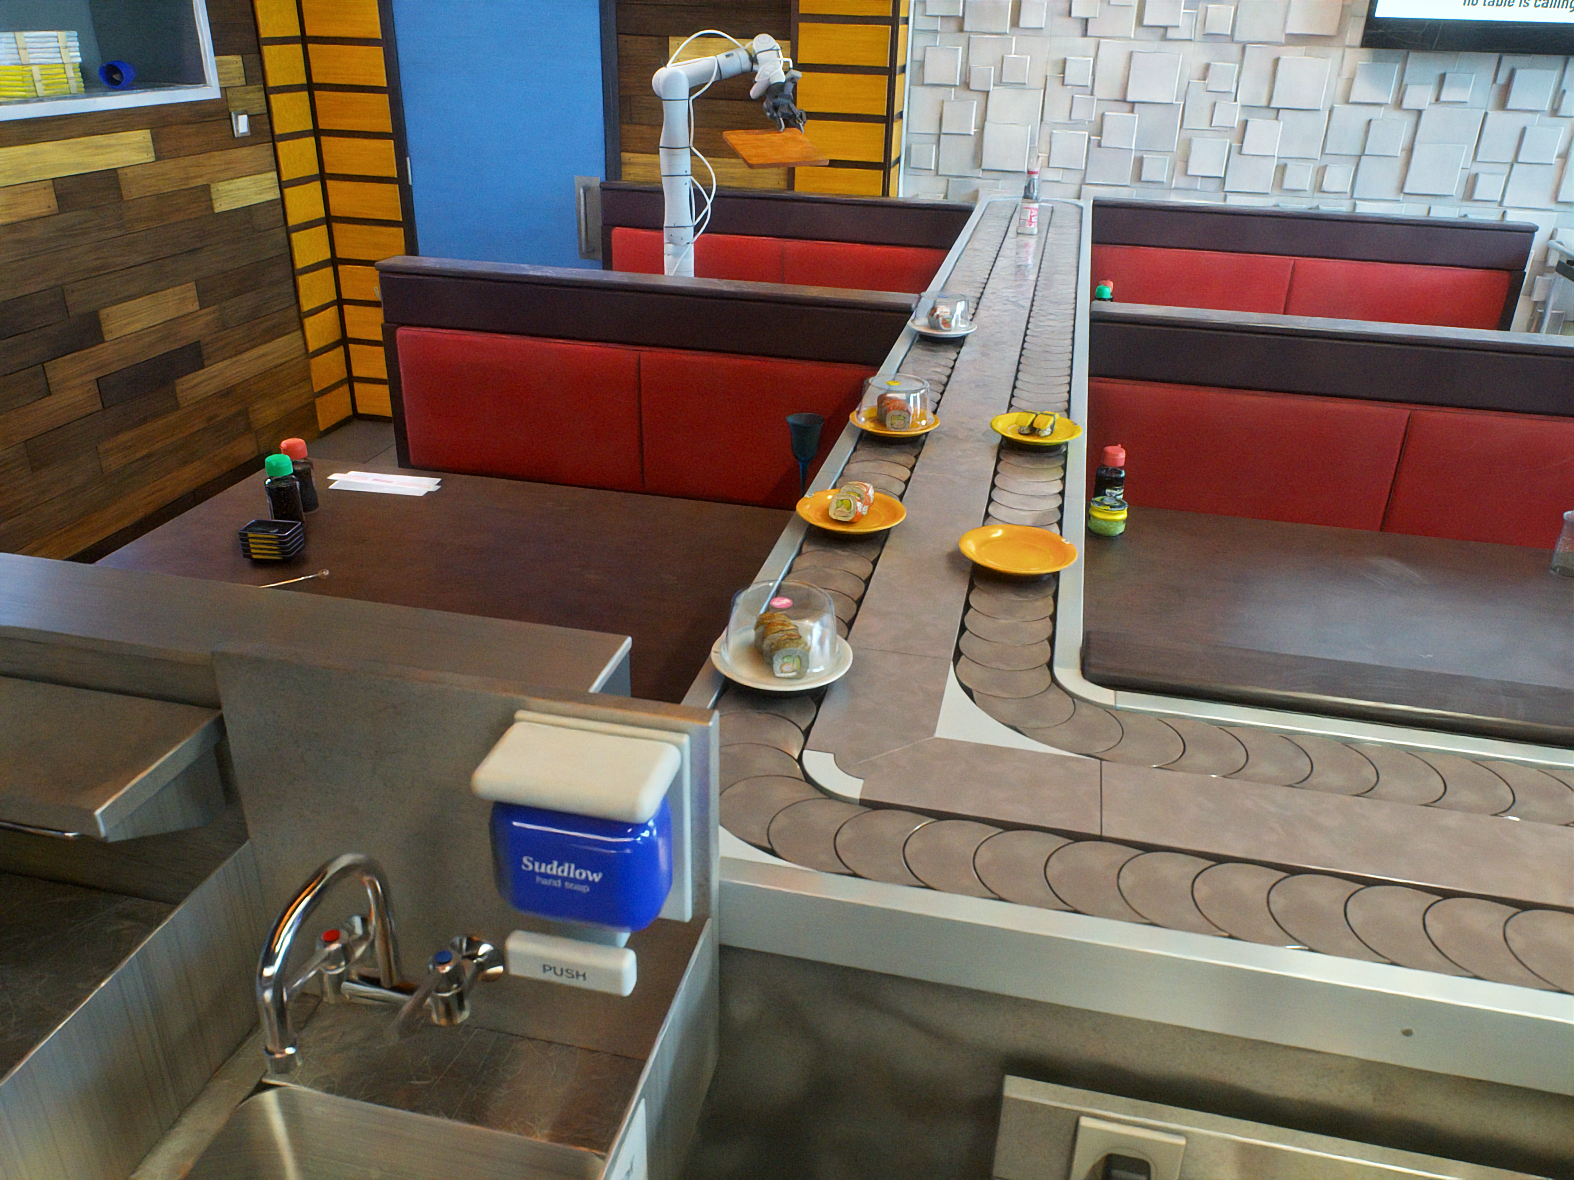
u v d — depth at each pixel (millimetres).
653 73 4410
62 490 3768
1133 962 943
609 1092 1039
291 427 4869
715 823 952
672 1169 950
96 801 910
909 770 1145
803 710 1243
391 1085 1040
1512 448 2714
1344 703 1255
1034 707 1261
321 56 4628
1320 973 918
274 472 2314
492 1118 1012
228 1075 1044
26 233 3519
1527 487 2742
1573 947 957
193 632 1045
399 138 4712
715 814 948
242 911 1058
